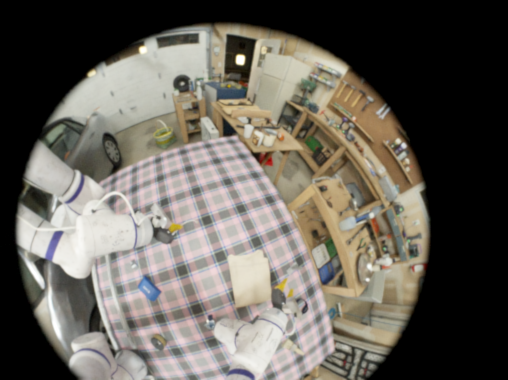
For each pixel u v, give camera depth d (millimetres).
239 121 961
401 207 556
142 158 1699
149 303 473
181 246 568
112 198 626
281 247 595
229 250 577
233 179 703
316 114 1103
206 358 407
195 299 500
